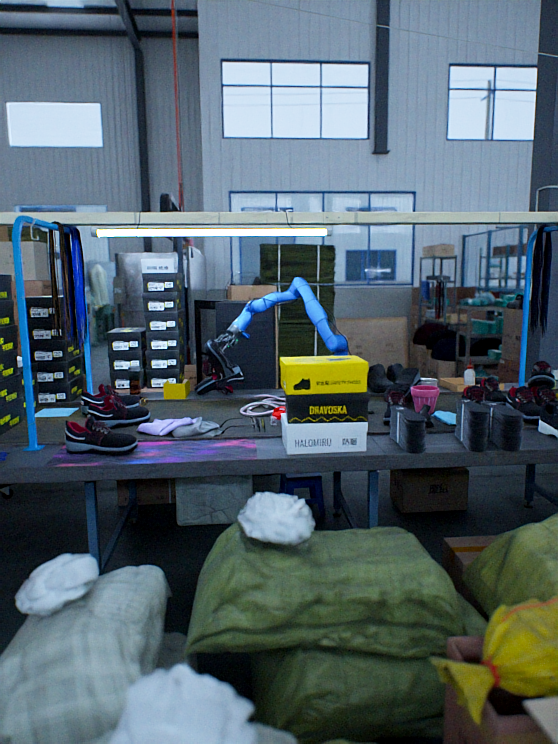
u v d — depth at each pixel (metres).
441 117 11.652
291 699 1.663
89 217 2.769
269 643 1.624
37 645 1.465
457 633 1.638
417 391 2.865
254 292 5.383
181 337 3.706
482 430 2.242
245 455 2.240
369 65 11.393
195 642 1.609
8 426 2.648
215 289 11.816
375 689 1.686
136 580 1.778
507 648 1.365
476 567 2.082
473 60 11.524
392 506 3.610
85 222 2.771
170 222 2.804
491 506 3.594
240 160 11.463
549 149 5.076
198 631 1.602
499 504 3.624
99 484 4.052
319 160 11.580
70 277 3.014
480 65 11.567
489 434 2.427
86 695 1.402
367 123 11.577
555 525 1.943
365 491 3.867
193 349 7.850
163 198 6.806
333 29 11.213
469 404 2.363
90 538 2.428
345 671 1.705
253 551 1.711
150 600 1.716
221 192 11.530
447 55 11.454
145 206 18.640
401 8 11.254
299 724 1.652
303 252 6.503
